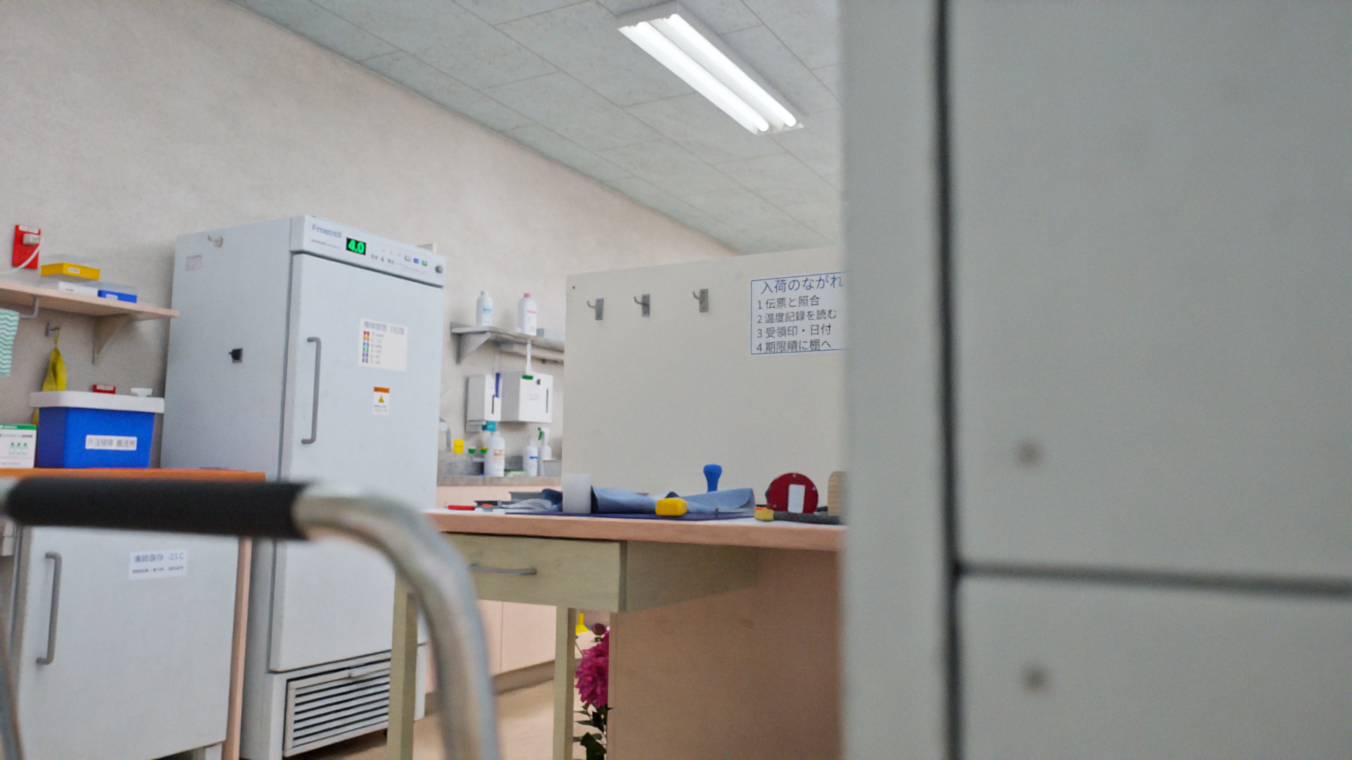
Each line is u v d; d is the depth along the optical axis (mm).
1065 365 294
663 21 3570
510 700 3783
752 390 1829
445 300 4443
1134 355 286
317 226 2951
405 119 4267
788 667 1785
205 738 2633
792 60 3943
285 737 2793
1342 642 255
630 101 4396
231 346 3009
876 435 320
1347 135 266
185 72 3349
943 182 329
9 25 2860
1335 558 258
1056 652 288
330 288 2986
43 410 2748
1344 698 254
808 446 1765
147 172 3213
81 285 3010
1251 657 264
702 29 3624
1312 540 260
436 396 3375
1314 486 261
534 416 4763
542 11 3559
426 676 3451
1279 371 268
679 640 1897
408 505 408
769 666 1803
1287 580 263
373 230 4076
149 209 3214
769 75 4093
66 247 2975
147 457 2871
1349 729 253
